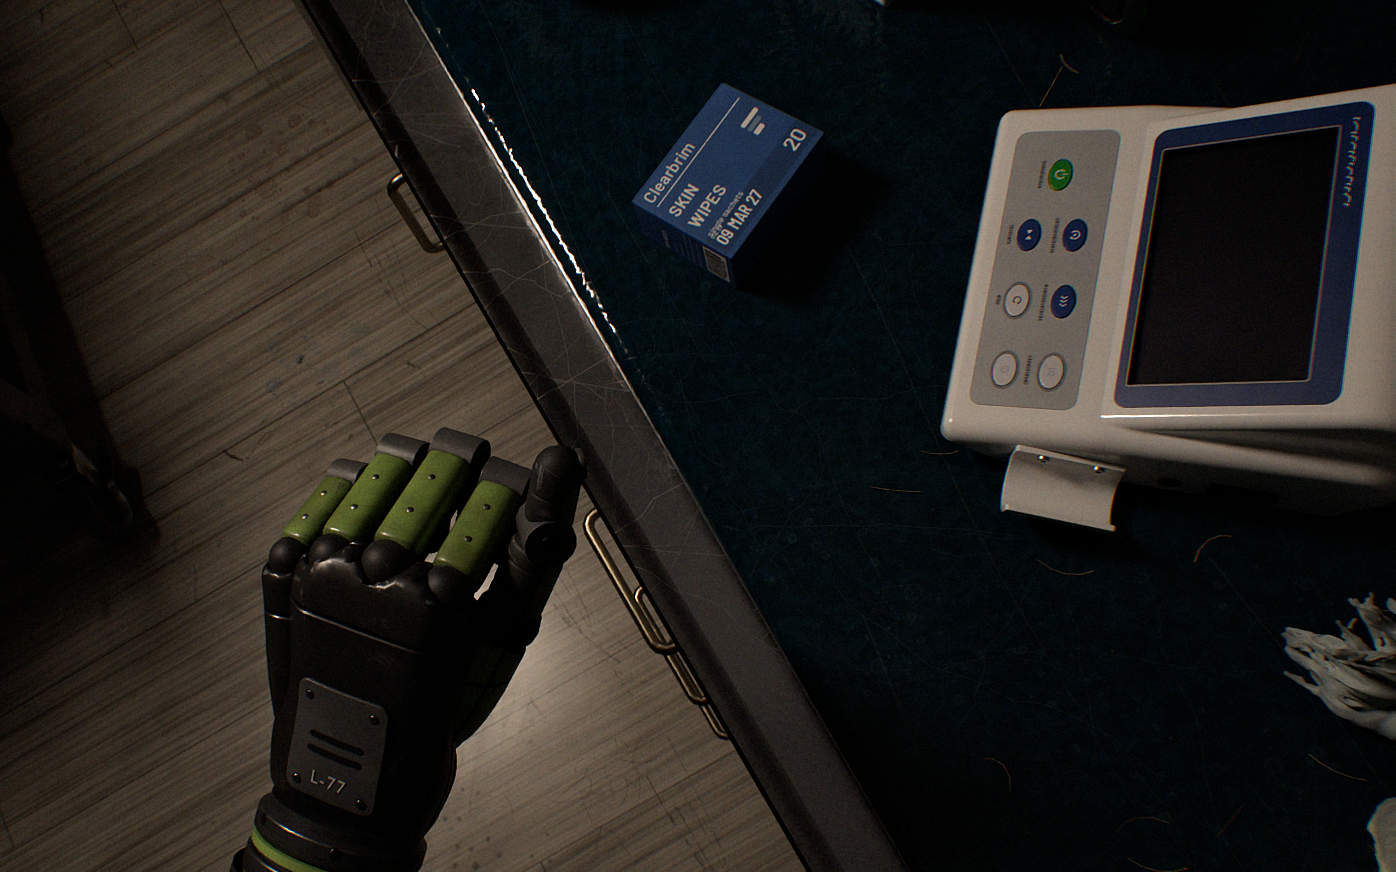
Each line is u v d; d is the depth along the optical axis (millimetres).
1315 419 467
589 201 630
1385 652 483
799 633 553
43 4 1984
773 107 590
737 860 1438
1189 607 524
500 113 654
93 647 1670
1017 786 519
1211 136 525
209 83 1879
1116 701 520
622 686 1517
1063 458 526
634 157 632
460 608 435
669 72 641
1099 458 522
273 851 462
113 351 1787
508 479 457
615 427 627
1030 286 544
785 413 581
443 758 457
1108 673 524
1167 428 500
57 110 1922
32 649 1687
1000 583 542
